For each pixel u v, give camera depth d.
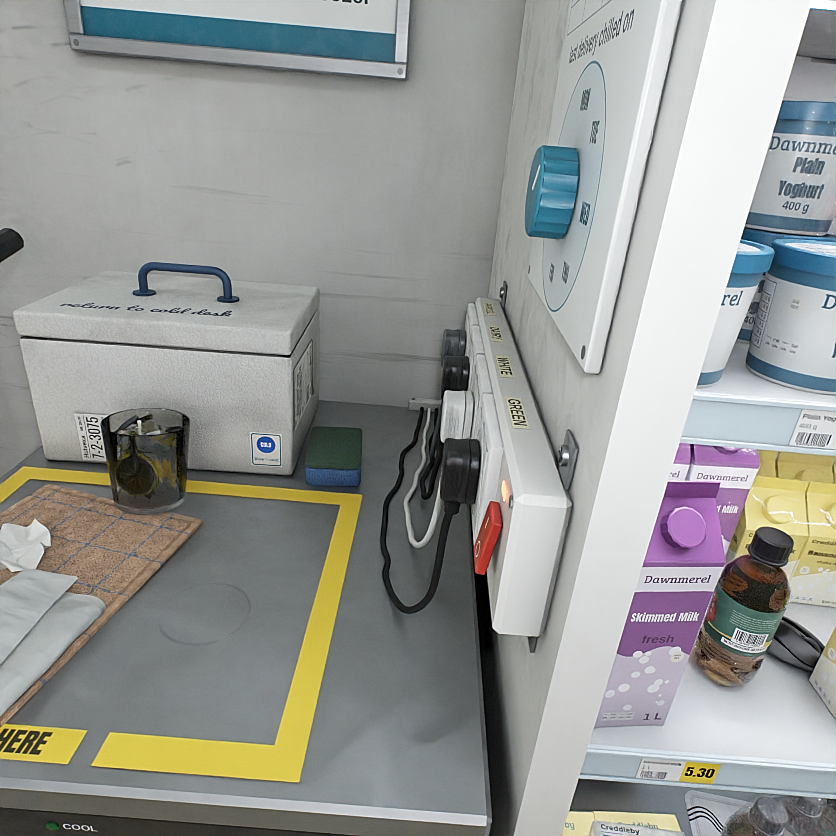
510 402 0.412
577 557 0.293
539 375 0.427
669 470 0.265
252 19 0.747
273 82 0.784
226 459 0.700
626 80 0.251
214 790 0.374
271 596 0.531
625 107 0.249
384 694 0.448
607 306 0.264
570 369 0.339
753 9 0.192
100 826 0.392
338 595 0.538
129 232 0.872
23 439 1.027
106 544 0.569
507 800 0.413
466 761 0.405
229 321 0.649
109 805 0.374
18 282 0.909
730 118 0.205
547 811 0.372
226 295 0.717
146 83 0.788
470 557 0.604
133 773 0.380
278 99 0.792
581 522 0.291
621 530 0.280
